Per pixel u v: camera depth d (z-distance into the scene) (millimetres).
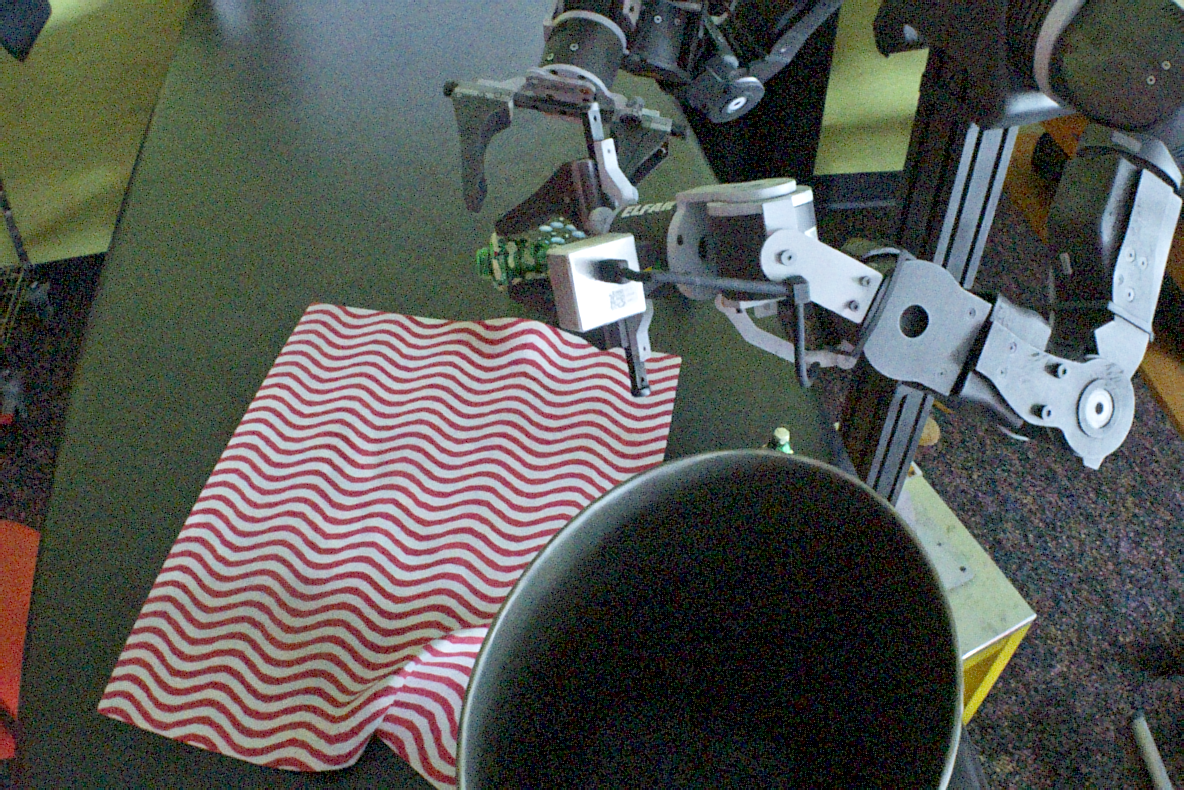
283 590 779
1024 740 1496
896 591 482
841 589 520
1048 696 1552
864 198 2497
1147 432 1987
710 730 616
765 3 837
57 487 846
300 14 1528
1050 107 677
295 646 744
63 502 832
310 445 888
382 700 686
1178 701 1530
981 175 770
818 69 1830
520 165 1212
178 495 842
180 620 753
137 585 774
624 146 678
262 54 1427
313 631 755
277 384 940
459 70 1384
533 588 454
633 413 928
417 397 934
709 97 884
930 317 525
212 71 1394
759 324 1025
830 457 903
